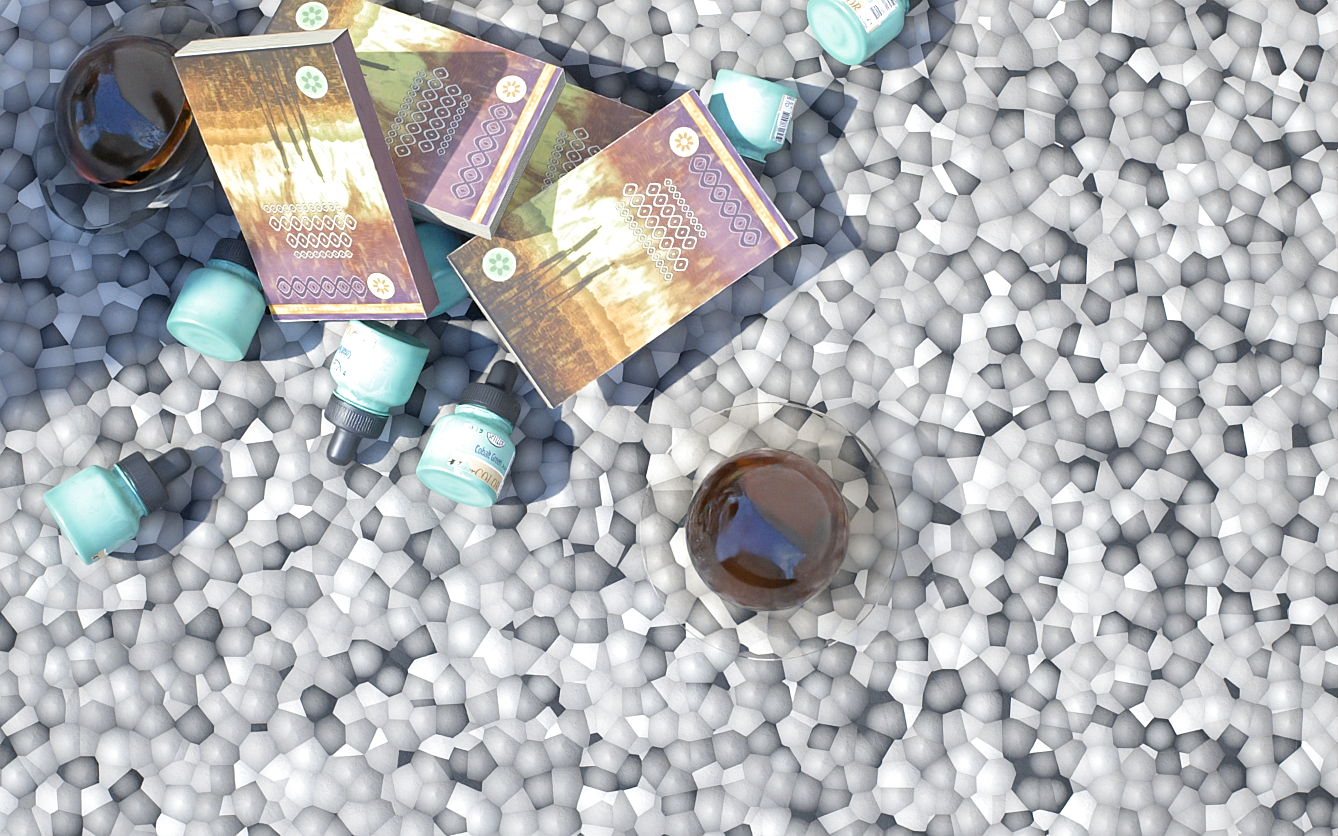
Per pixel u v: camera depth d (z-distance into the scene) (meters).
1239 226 1.208
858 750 1.168
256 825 1.157
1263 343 1.200
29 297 1.190
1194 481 1.190
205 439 1.182
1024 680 1.175
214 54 1.063
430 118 1.118
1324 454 1.193
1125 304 1.202
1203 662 1.178
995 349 1.197
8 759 1.158
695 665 1.172
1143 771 1.170
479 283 1.124
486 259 1.124
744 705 1.170
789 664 1.173
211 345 1.158
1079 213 1.207
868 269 1.201
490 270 1.125
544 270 1.130
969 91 1.215
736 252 1.151
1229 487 1.190
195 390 1.185
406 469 1.182
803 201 1.205
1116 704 1.174
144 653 1.167
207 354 1.175
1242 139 1.215
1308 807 1.169
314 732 1.164
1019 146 1.212
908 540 1.183
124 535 1.140
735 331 1.195
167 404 1.184
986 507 1.186
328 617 1.172
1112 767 1.170
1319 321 1.203
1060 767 1.169
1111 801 1.167
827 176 1.207
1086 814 1.166
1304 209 1.211
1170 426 1.194
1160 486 1.189
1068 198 1.208
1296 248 1.208
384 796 1.160
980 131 1.212
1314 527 1.188
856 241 1.203
